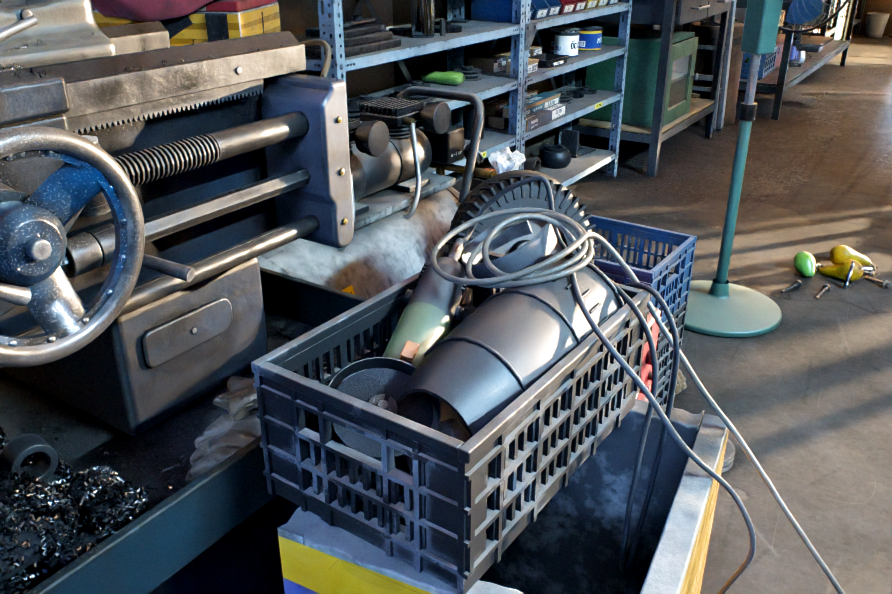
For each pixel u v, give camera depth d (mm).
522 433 732
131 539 717
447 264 926
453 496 674
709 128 4523
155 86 839
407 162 1712
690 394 2053
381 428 692
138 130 869
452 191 1850
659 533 1044
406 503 714
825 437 1880
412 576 744
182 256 960
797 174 3863
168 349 954
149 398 954
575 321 827
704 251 2953
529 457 759
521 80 2824
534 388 727
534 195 1252
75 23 843
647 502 1015
